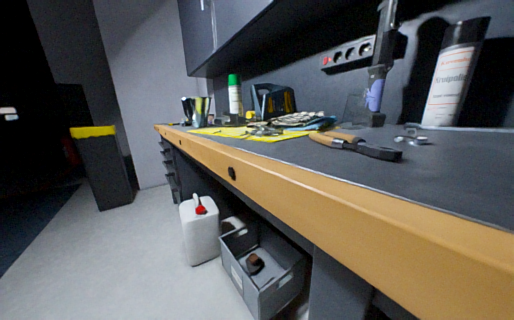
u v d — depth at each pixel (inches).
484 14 15.76
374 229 3.77
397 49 21.16
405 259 3.38
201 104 30.03
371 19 22.83
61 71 82.66
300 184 5.45
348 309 6.61
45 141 284.18
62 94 84.53
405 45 20.56
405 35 20.39
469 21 14.18
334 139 9.71
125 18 69.32
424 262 3.14
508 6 14.73
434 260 3.01
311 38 30.54
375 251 3.84
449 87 15.74
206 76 65.94
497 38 15.45
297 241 9.00
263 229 43.70
